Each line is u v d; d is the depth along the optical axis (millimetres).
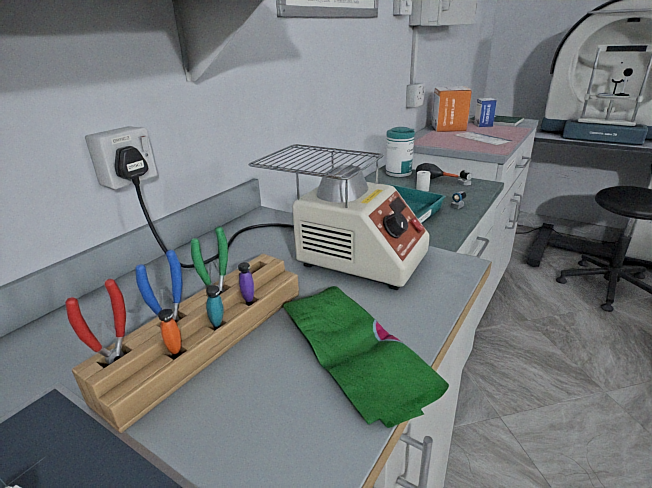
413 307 647
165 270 772
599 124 1990
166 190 815
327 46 1151
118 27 668
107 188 713
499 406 1541
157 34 726
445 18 1519
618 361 1725
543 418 1489
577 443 1396
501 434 1436
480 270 738
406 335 589
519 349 1806
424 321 615
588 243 2534
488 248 1475
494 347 1822
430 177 1407
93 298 696
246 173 995
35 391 517
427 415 693
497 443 1406
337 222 676
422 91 1693
